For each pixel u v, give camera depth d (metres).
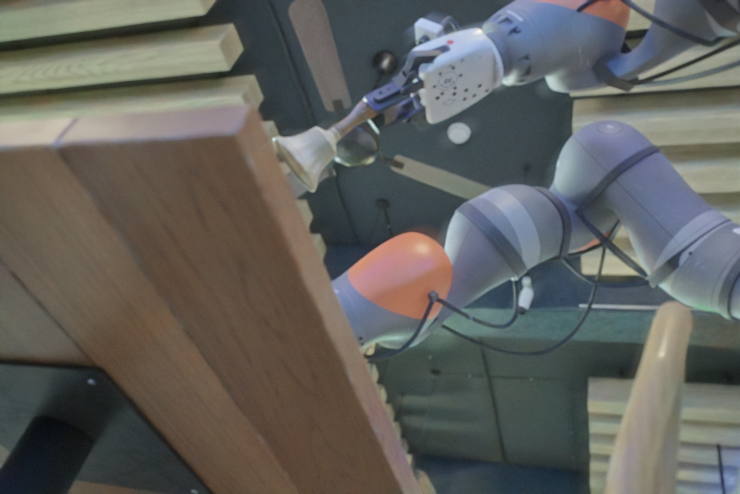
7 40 3.631
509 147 3.554
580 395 5.057
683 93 2.946
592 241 1.112
